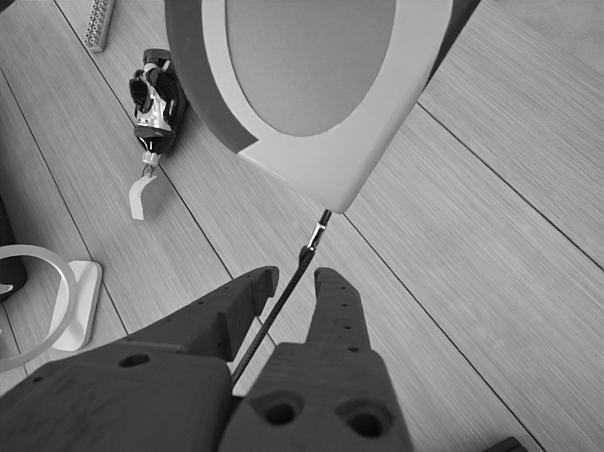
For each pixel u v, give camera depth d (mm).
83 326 270
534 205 215
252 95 72
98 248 291
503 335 202
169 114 269
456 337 208
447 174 233
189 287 261
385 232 234
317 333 68
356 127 69
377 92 66
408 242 228
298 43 66
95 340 271
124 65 335
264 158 76
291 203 256
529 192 217
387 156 246
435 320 214
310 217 250
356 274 232
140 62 330
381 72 64
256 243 256
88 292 276
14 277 290
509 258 211
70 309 273
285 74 69
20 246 234
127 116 318
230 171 276
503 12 250
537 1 1052
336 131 70
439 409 202
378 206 239
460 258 218
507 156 226
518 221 215
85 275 281
